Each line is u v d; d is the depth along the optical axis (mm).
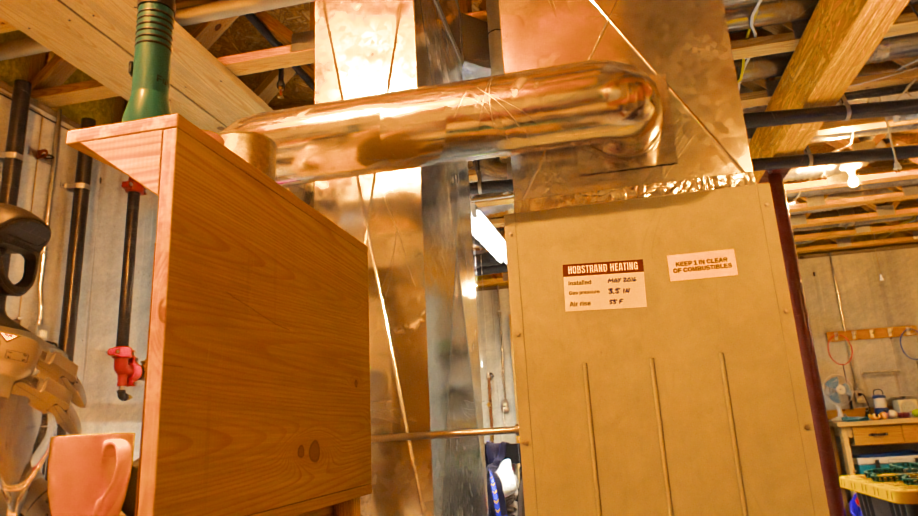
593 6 1382
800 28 2626
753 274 1183
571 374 1207
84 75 3018
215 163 830
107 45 2320
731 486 1110
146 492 662
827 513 1072
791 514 1083
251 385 858
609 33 1360
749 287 1180
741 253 1196
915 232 5988
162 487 672
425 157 1230
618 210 1261
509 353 6644
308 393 1017
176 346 717
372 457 1344
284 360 953
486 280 6697
